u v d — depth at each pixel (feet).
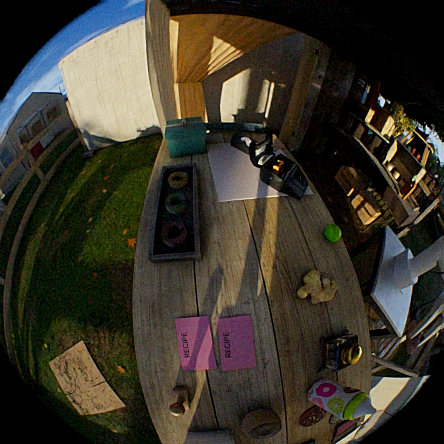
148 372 0.677
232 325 0.940
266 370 0.751
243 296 1.069
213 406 0.576
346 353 0.585
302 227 1.434
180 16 1.383
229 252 1.258
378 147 3.690
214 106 6.574
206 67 3.453
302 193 1.583
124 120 6.007
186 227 1.326
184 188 1.582
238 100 6.378
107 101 4.649
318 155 6.966
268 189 1.688
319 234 1.400
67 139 9.070
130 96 4.961
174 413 0.381
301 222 1.467
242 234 1.356
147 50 1.223
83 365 1.638
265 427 0.328
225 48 2.832
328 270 1.190
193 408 0.539
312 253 1.282
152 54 1.375
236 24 1.925
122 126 6.257
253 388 0.666
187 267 1.165
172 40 2.263
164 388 0.619
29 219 3.621
